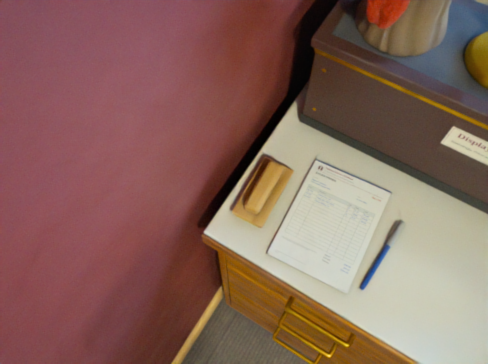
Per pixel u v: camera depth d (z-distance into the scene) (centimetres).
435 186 87.3
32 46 33.2
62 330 61.7
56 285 54.0
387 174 89.3
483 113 66.6
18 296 48.1
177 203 76.2
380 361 97.5
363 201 86.2
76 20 35.8
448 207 86.3
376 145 87.3
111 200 55.3
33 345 56.5
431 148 79.6
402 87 71.8
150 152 58.0
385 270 81.5
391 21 63.4
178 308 115.2
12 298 47.3
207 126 70.7
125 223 62.1
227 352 152.0
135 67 45.9
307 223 84.5
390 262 82.1
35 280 49.4
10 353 52.6
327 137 93.0
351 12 74.9
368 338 77.1
